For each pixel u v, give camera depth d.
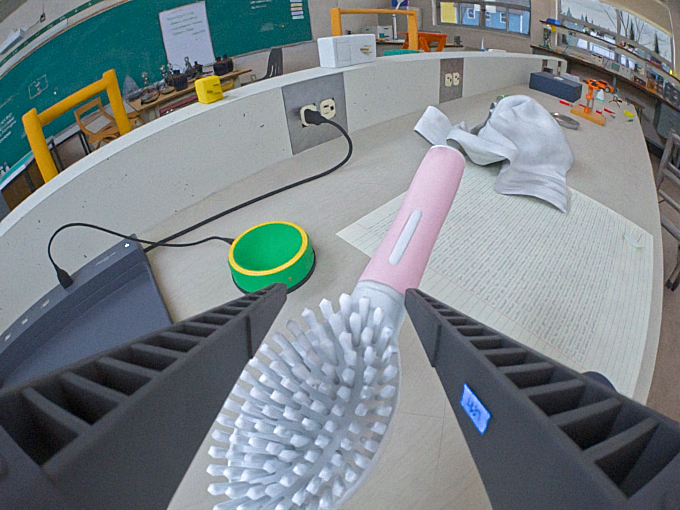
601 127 0.607
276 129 0.427
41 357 0.203
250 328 0.074
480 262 0.269
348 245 0.302
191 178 0.373
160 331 0.054
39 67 1.518
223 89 3.062
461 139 0.351
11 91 1.330
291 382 0.091
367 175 0.405
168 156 0.335
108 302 0.263
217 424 0.176
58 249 0.269
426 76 0.583
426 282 0.258
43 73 1.613
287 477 0.073
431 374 0.195
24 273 0.234
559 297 0.226
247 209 0.368
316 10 3.594
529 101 0.347
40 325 0.212
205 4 2.587
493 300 0.235
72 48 1.748
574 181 0.374
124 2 1.872
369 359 0.095
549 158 0.380
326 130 0.490
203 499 0.134
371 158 0.444
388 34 4.180
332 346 0.099
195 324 0.062
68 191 0.254
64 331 0.232
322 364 0.103
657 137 2.225
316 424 0.088
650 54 1.669
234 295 0.264
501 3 3.091
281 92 0.399
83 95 1.081
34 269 0.246
